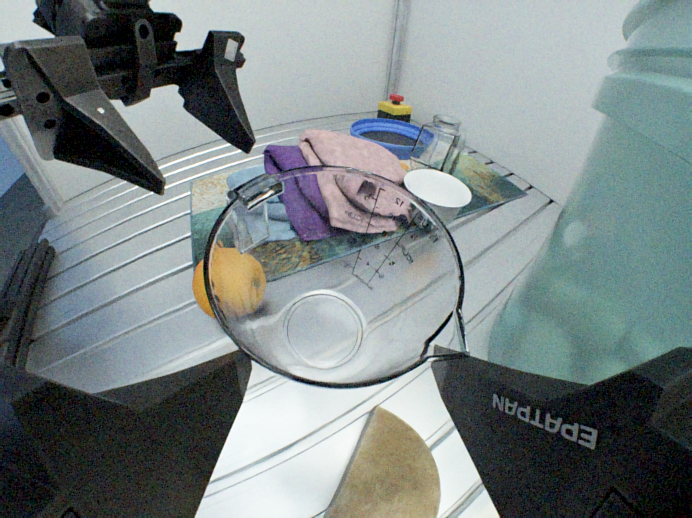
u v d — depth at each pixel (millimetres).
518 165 501
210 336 217
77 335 186
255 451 154
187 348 205
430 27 496
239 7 353
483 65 450
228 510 118
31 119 52
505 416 50
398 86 689
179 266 271
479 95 500
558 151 404
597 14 212
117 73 80
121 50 75
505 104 458
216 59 110
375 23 529
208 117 132
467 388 68
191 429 50
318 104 630
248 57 446
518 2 304
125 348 191
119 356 184
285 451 166
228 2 334
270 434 165
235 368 77
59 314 197
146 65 86
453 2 408
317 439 176
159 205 355
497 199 419
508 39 369
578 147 363
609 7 192
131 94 98
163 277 262
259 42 434
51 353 163
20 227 1303
